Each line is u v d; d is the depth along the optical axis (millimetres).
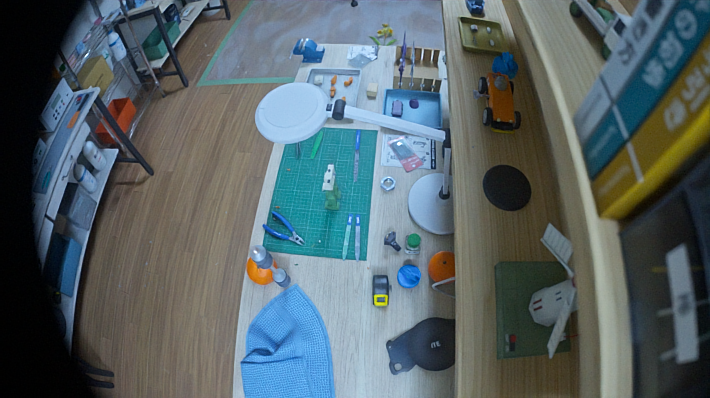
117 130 1226
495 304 434
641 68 123
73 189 1038
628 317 137
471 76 639
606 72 154
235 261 1455
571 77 218
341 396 636
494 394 373
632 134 136
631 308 138
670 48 100
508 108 557
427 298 764
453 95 608
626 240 155
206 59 2113
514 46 709
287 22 2353
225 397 1134
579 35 251
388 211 862
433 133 632
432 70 1119
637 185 131
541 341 388
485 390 375
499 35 717
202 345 1234
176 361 1166
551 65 221
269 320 698
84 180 1162
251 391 598
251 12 2428
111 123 1170
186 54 2143
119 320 1185
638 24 119
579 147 186
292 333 667
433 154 955
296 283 749
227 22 2354
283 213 830
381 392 649
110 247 1365
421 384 665
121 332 1157
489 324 420
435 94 1048
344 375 661
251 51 2163
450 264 739
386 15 2458
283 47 2193
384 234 832
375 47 1163
